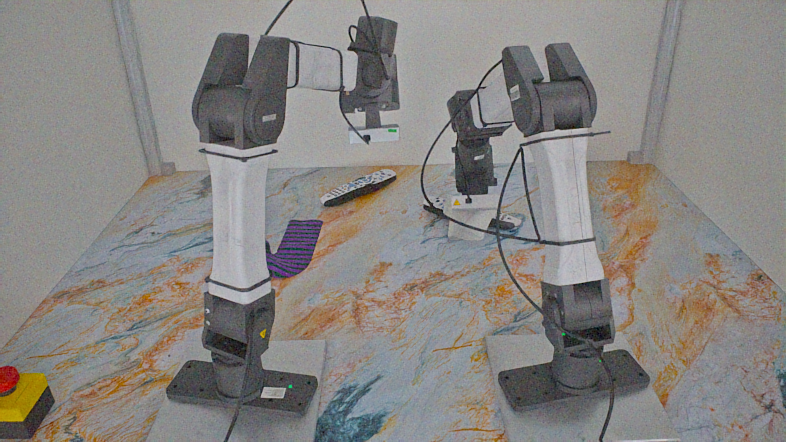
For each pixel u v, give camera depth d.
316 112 1.470
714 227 1.212
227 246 0.714
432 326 0.947
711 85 1.222
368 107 1.025
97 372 0.864
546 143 0.737
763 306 0.970
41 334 0.945
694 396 0.796
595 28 1.382
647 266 1.088
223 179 0.691
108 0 1.297
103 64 1.271
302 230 1.233
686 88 1.328
